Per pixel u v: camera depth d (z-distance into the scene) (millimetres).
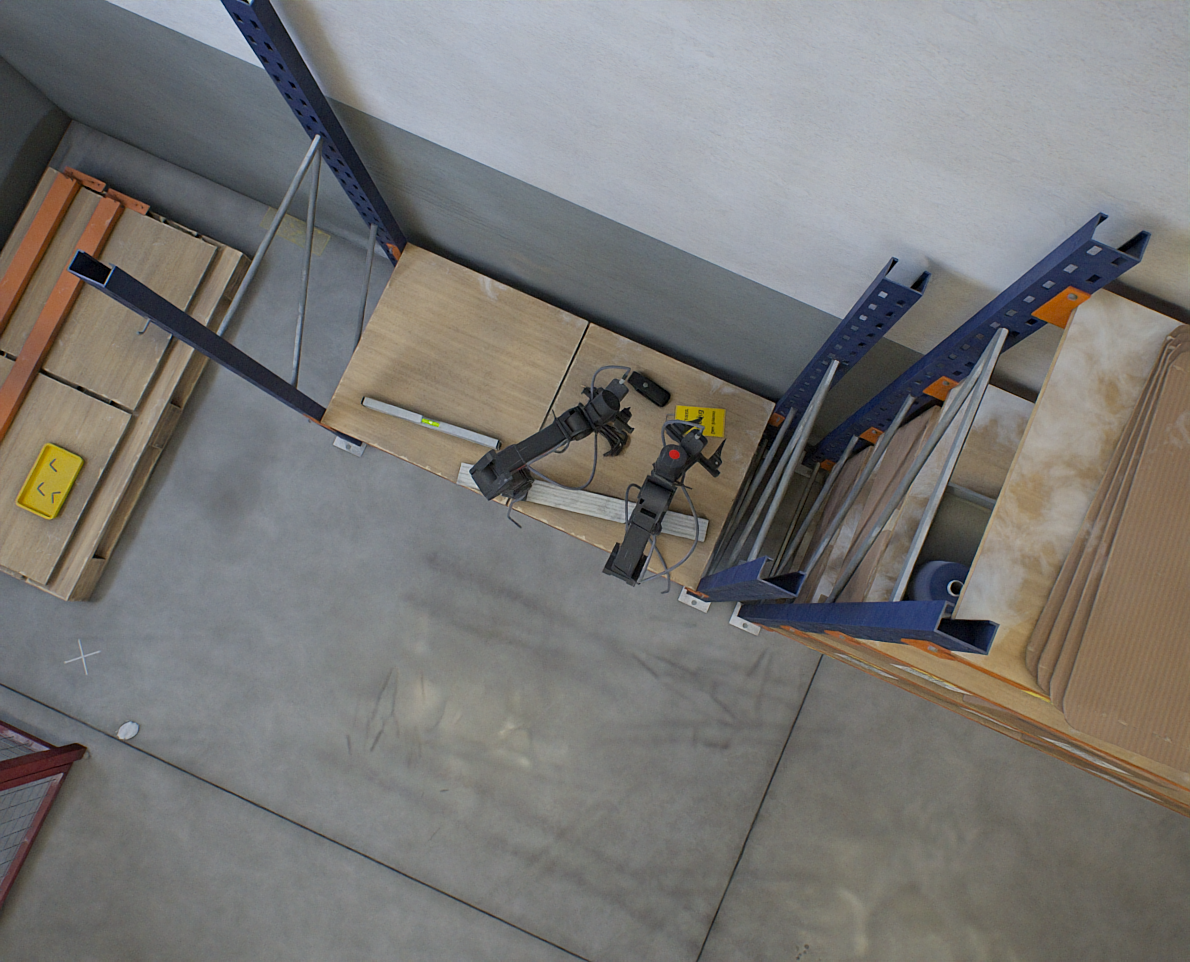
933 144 1480
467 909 3377
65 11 2590
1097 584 1502
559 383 3088
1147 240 1388
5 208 3585
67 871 3387
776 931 3372
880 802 3425
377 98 2239
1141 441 1529
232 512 3539
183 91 2805
